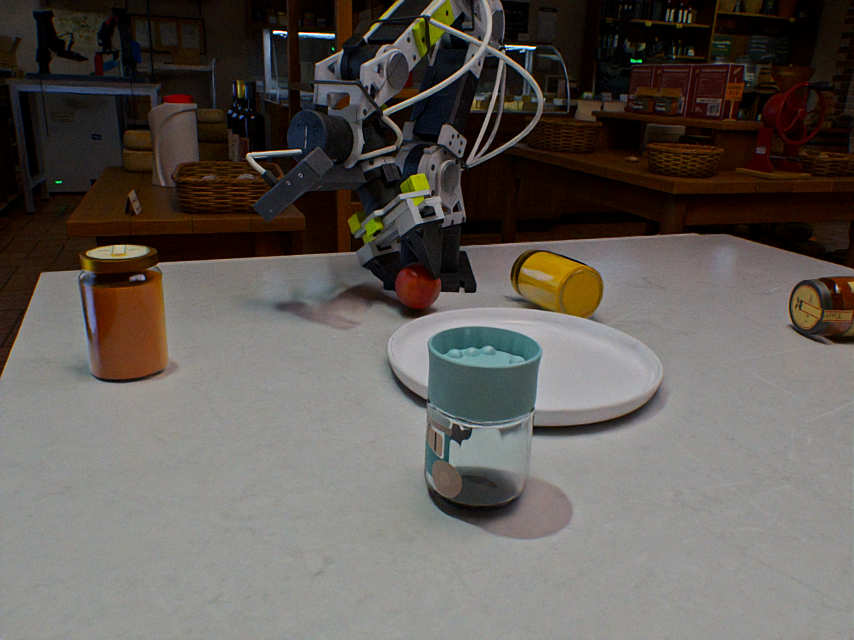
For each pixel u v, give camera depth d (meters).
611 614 0.380
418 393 0.616
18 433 0.541
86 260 0.605
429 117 0.977
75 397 0.604
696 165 1.874
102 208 1.670
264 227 1.651
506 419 0.435
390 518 0.456
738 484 0.513
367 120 0.841
